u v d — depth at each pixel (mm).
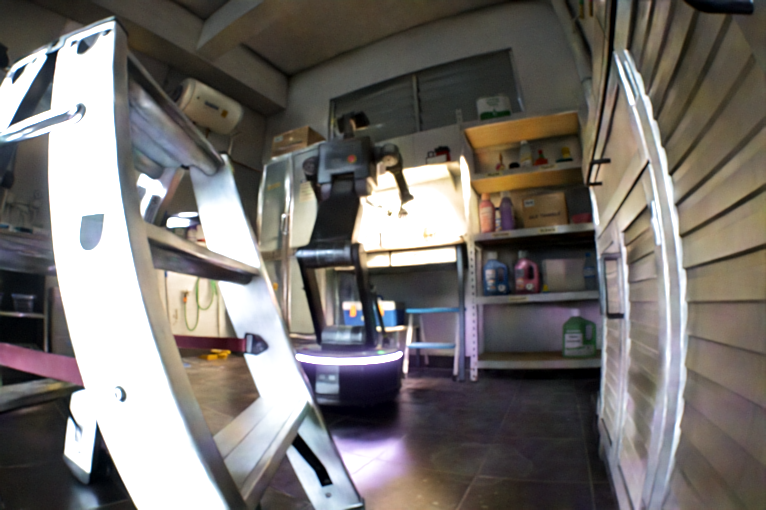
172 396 207
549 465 753
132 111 411
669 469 224
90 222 234
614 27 295
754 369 121
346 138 1763
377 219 2767
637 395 404
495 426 1117
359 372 1380
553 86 2143
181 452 201
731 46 103
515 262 2203
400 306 2308
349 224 1509
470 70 2508
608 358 687
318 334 1613
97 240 244
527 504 587
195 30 2390
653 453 279
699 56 142
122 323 212
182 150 512
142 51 2208
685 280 247
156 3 1996
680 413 231
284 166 2767
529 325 2110
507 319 2188
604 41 341
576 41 1918
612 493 532
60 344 1415
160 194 626
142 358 210
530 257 2155
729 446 133
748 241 131
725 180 154
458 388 1745
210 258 395
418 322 2502
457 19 2582
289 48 3057
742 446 114
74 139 231
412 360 2480
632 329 464
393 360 1492
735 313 152
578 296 1629
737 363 144
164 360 214
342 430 1155
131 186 244
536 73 2212
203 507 196
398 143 2747
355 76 3066
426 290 2499
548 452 834
